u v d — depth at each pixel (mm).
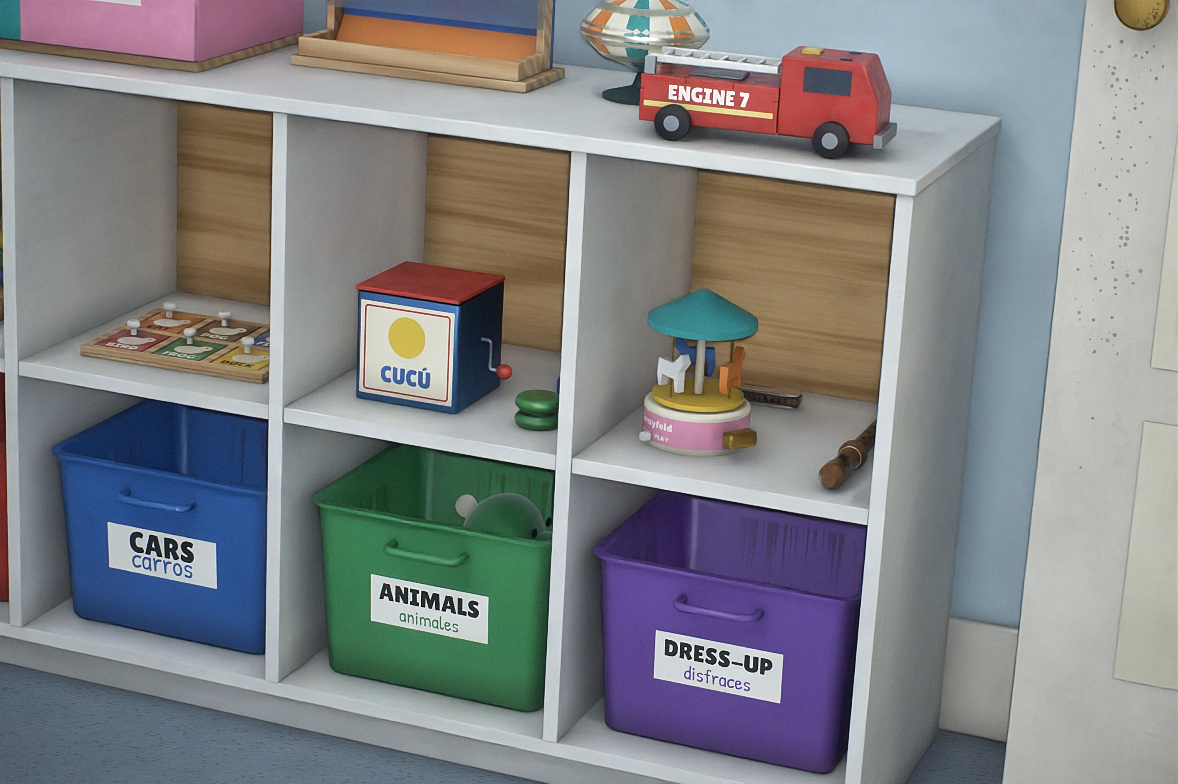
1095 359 2774
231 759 3007
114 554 3156
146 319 3231
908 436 2763
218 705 3132
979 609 3138
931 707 3113
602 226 2814
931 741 3146
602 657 3042
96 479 3131
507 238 3211
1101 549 2827
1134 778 2882
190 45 2938
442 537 2973
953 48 2970
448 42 3044
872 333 3067
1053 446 2816
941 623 3090
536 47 2992
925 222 2682
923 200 2658
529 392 2937
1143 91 2680
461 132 2772
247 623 3115
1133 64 2677
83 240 3170
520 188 3186
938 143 2782
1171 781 2867
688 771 2885
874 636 2758
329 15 3079
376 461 3167
